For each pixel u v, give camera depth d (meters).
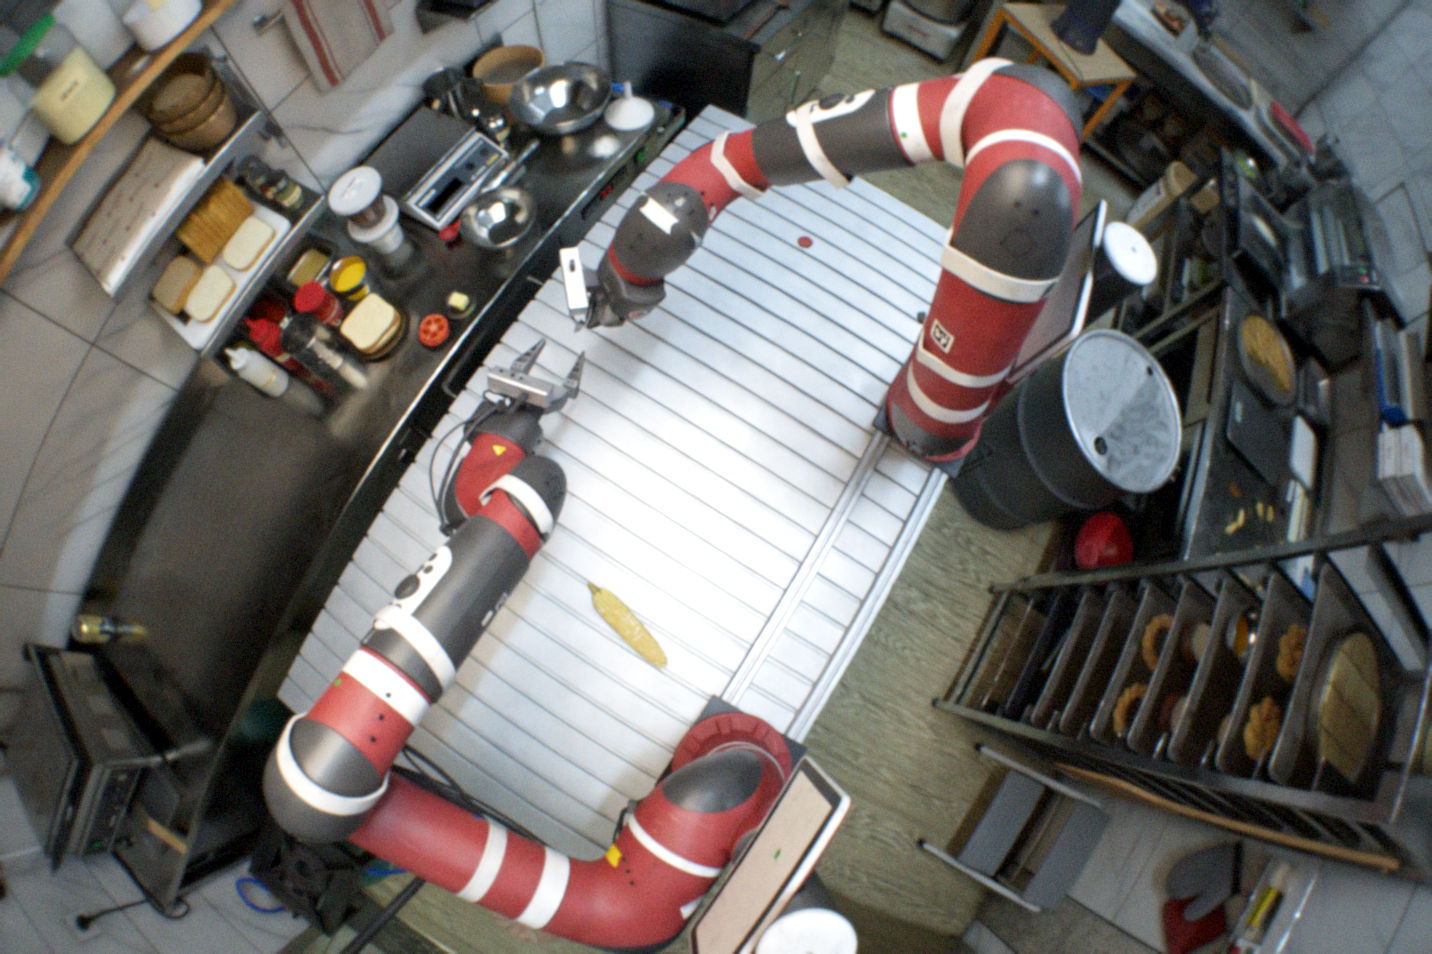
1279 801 0.487
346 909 1.160
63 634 0.849
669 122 1.468
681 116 1.463
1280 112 1.409
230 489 1.033
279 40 0.739
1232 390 1.212
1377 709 0.554
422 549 1.046
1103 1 1.210
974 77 0.426
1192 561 0.991
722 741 0.908
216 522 1.015
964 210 0.415
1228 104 1.525
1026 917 1.434
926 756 1.803
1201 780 0.668
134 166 0.607
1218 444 1.176
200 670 0.945
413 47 1.060
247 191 0.894
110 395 0.818
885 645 1.880
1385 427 0.794
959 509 1.991
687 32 1.509
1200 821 1.038
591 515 1.076
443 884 0.521
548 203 1.202
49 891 0.551
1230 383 1.221
